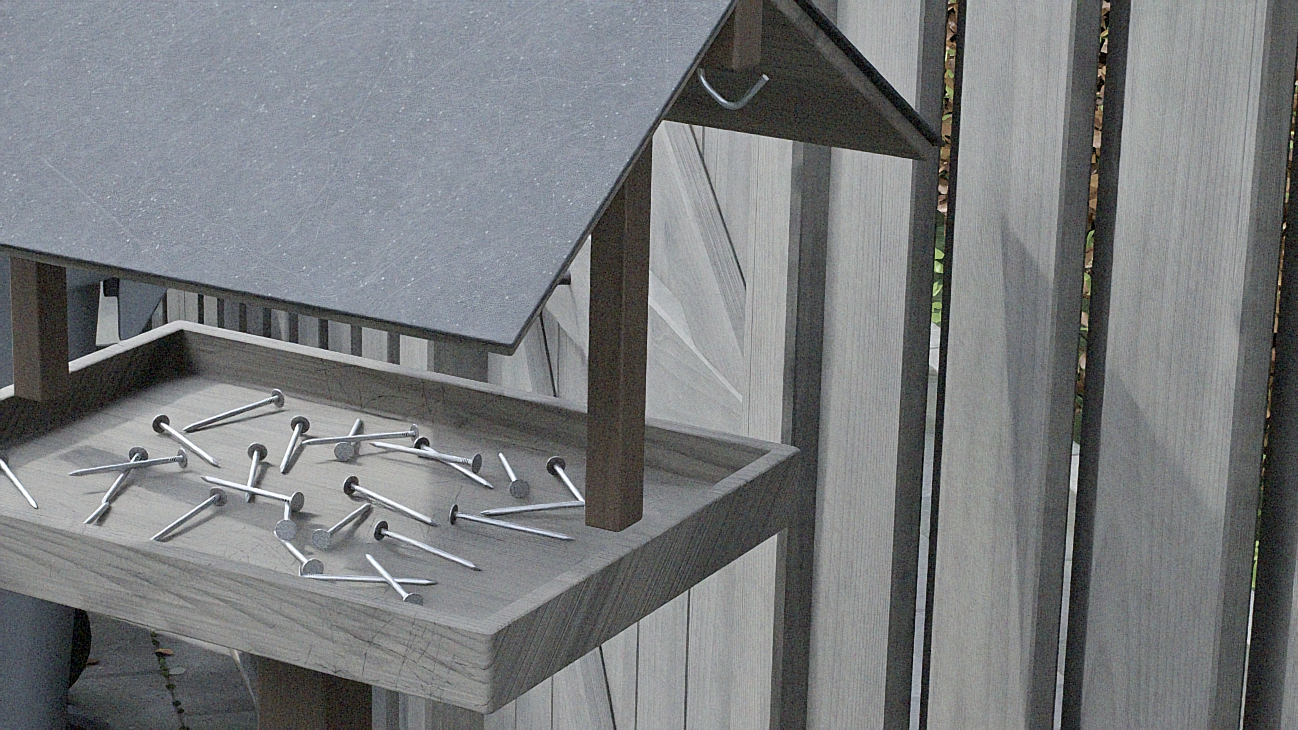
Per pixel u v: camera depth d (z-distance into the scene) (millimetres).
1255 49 1378
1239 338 1409
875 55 1841
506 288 1360
